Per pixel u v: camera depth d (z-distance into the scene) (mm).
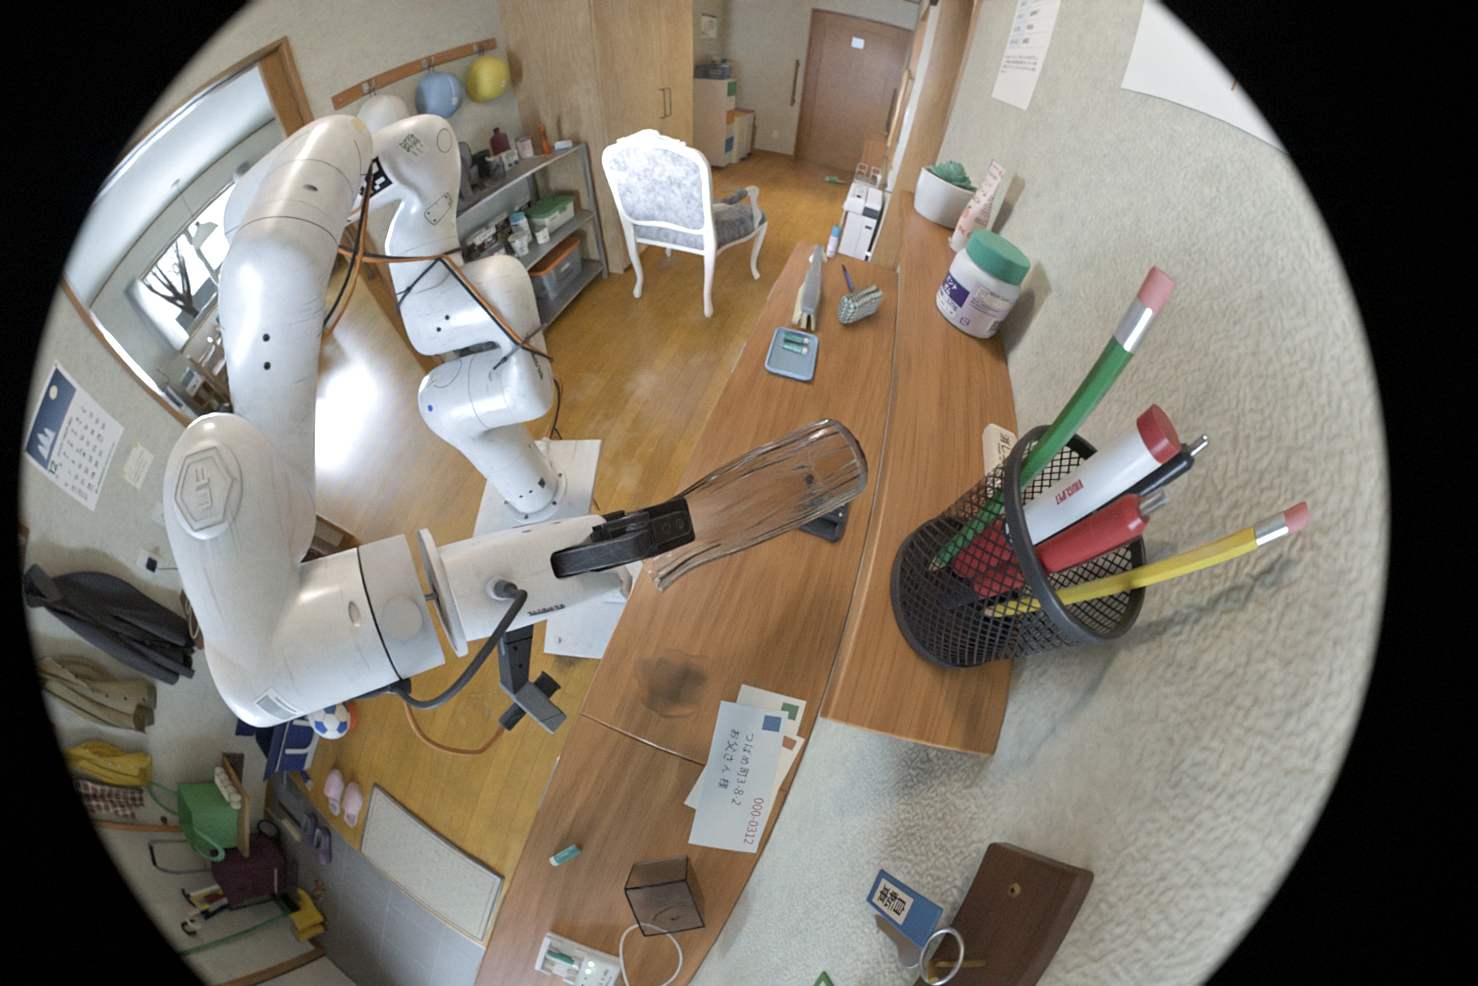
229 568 79
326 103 361
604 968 280
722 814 409
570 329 1938
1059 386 181
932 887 124
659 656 498
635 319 1960
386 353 1958
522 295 343
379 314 2173
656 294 2055
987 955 55
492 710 1189
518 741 1151
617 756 443
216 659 70
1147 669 76
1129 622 78
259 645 88
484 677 1237
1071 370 168
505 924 314
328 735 922
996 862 90
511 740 1150
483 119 1050
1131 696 79
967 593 133
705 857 386
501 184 1111
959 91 389
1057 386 183
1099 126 79
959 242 323
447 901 815
